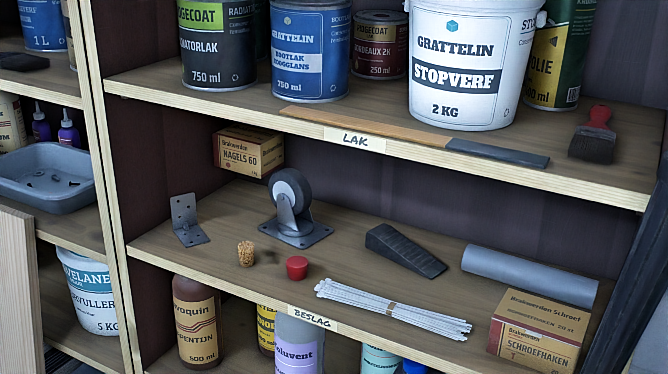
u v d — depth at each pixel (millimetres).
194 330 1006
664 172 475
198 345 1020
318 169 1064
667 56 745
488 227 949
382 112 726
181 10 756
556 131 683
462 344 749
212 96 765
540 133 676
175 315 1016
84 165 1218
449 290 851
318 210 1053
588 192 569
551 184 583
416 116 703
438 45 642
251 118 728
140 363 1037
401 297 834
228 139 1023
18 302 1087
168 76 841
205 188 1085
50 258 1414
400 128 667
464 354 733
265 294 832
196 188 1063
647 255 501
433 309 811
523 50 649
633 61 766
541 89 743
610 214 851
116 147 877
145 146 929
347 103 753
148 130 927
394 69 851
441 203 973
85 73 833
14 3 1284
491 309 814
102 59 819
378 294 838
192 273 887
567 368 688
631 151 635
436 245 959
